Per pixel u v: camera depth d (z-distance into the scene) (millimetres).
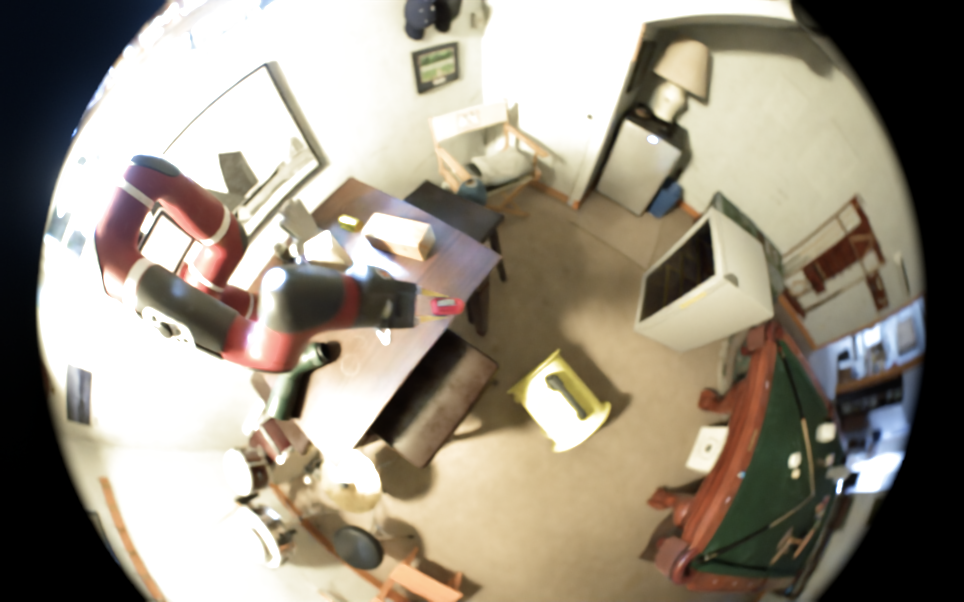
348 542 790
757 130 810
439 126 1217
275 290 225
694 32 552
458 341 852
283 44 421
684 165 1618
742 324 888
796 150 600
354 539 802
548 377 1089
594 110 1121
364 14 463
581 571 1005
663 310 1232
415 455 727
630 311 1620
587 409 1062
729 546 407
